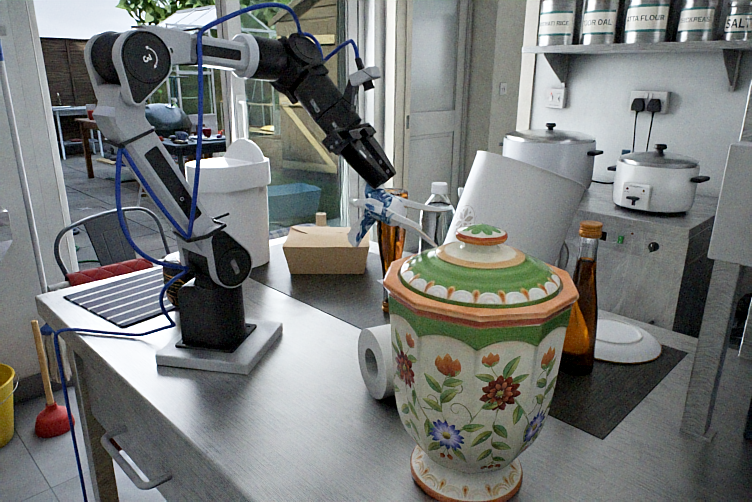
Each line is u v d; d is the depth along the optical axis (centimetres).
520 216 80.9
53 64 867.5
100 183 676.7
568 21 229.4
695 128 222.0
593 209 197.5
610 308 201.5
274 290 105.9
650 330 90.5
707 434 63.7
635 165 189.1
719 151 217.8
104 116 62.8
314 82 80.0
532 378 46.9
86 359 86.0
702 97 218.0
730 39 192.2
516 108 443.6
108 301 99.5
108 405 84.5
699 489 55.8
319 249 111.6
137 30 60.4
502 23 405.4
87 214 530.0
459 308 44.5
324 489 55.4
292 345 84.6
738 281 57.7
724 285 58.4
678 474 57.9
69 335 90.3
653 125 232.8
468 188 87.1
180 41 66.1
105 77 65.2
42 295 102.7
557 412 68.1
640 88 233.3
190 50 67.4
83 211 541.2
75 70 891.1
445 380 47.3
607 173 250.8
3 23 197.6
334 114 80.2
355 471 58.0
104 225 188.0
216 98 1072.5
